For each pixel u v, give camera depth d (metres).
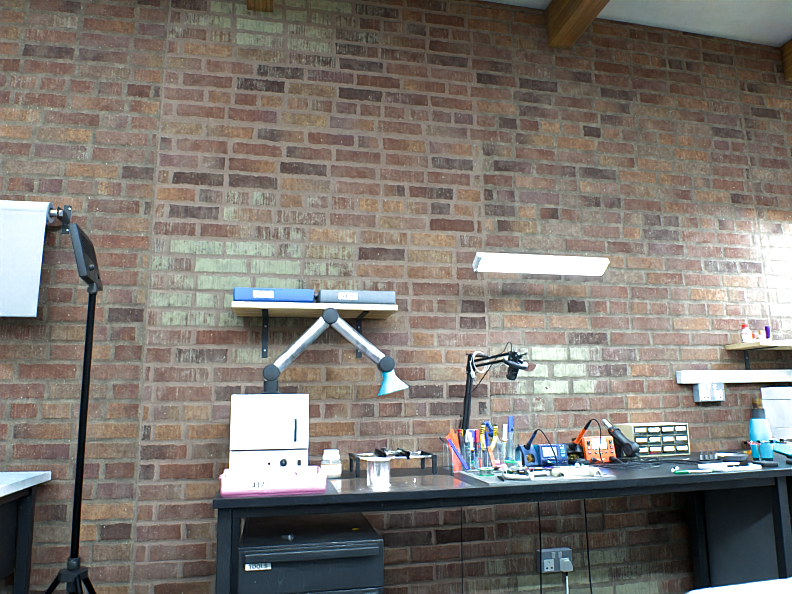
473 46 2.814
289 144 2.526
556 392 2.583
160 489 2.173
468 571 2.361
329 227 2.497
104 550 2.095
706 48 3.132
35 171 2.279
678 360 2.745
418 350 2.482
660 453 2.487
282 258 2.430
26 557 1.955
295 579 1.610
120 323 2.249
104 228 2.298
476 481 1.855
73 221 2.276
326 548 1.630
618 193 2.840
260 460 1.908
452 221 2.623
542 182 2.757
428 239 2.583
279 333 2.371
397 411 2.417
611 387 2.643
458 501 1.775
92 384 2.187
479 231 2.642
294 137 2.535
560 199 2.764
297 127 2.548
